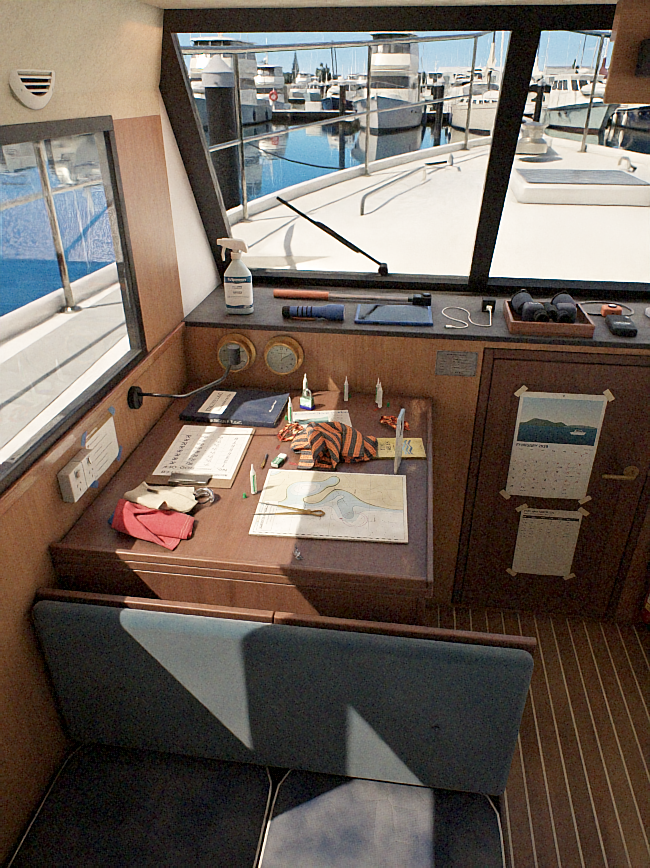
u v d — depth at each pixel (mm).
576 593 2388
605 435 2056
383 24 1555
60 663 1354
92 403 1511
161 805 1381
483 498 2234
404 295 2311
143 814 1364
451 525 2314
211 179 2030
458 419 2101
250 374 2123
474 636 1224
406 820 1354
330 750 1376
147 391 1834
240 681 1304
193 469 1667
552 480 2161
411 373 2043
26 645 1313
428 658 1201
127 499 1501
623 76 1361
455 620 2444
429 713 1274
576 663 2264
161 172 1827
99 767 1458
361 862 1281
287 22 1577
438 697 1247
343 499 1546
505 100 1687
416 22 1542
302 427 1858
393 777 1393
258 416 1904
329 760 1394
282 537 1426
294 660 1251
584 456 2101
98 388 1547
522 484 2186
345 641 1222
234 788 1415
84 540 1414
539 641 2353
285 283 2429
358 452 1704
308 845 1309
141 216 1716
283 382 2121
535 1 1417
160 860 1283
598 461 2105
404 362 2028
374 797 1398
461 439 2136
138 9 1458
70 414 1425
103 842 1313
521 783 1875
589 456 2098
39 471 1293
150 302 1813
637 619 2412
